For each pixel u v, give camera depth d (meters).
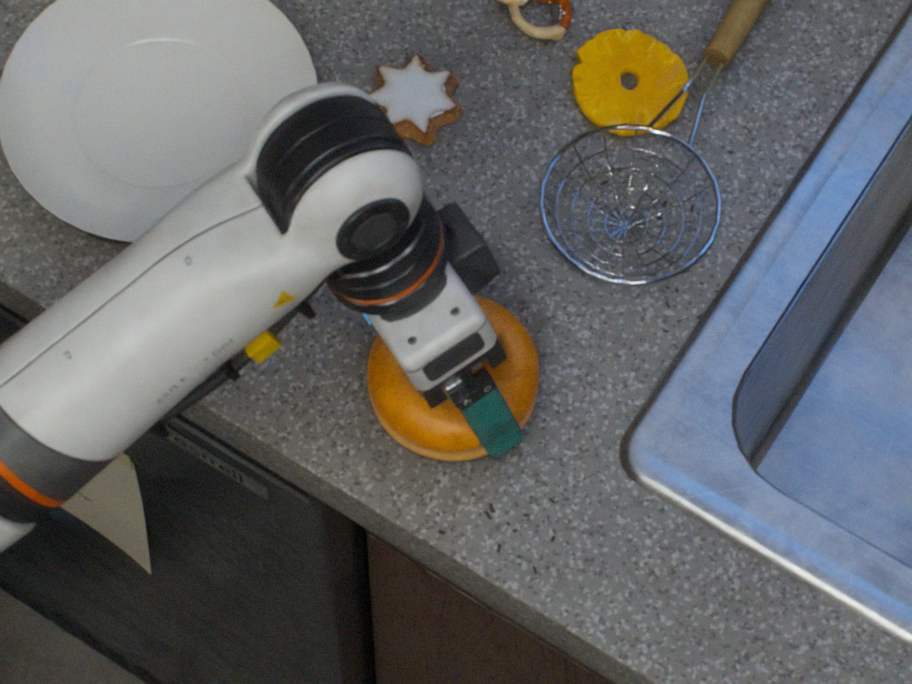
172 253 0.980
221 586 1.520
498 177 1.259
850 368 1.399
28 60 1.268
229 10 1.286
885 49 1.294
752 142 1.271
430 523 1.171
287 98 0.985
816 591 1.158
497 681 1.466
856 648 1.145
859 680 1.138
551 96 1.282
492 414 1.111
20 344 1.000
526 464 1.185
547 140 1.269
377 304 1.046
